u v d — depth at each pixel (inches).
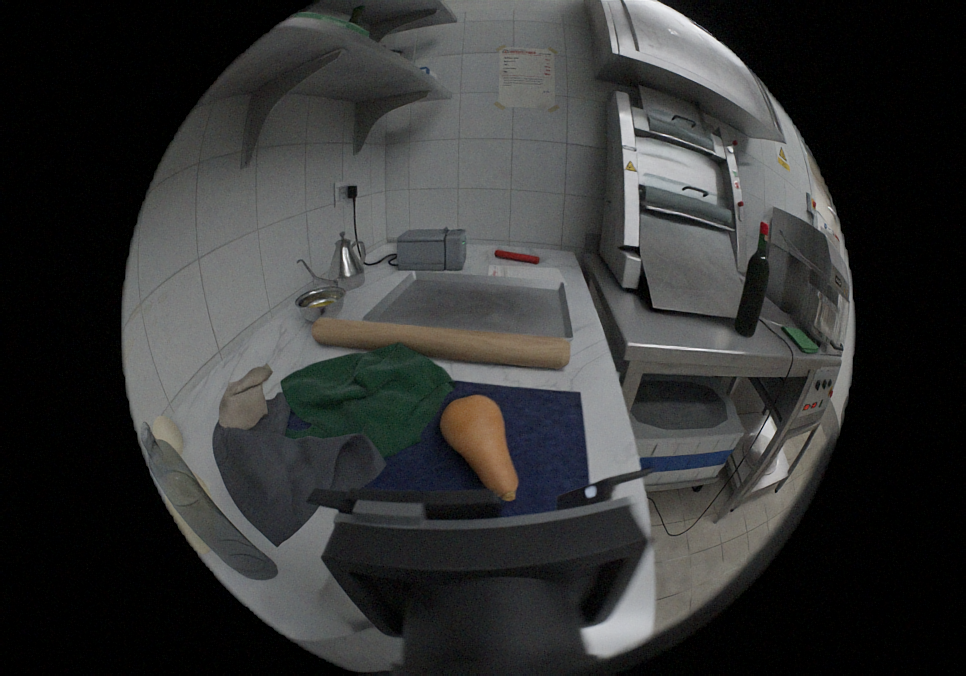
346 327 20.72
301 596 6.10
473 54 35.65
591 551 2.75
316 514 10.06
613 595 2.98
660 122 29.04
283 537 8.38
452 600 2.37
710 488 44.67
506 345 19.54
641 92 30.53
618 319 26.87
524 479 12.58
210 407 14.03
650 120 29.24
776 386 34.62
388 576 2.67
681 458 38.80
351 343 20.76
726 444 37.00
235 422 13.37
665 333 24.76
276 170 22.85
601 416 16.27
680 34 16.80
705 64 18.76
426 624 2.06
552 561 2.70
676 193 30.42
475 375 19.50
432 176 46.25
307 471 11.32
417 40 34.53
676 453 38.62
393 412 15.10
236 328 21.44
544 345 19.38
